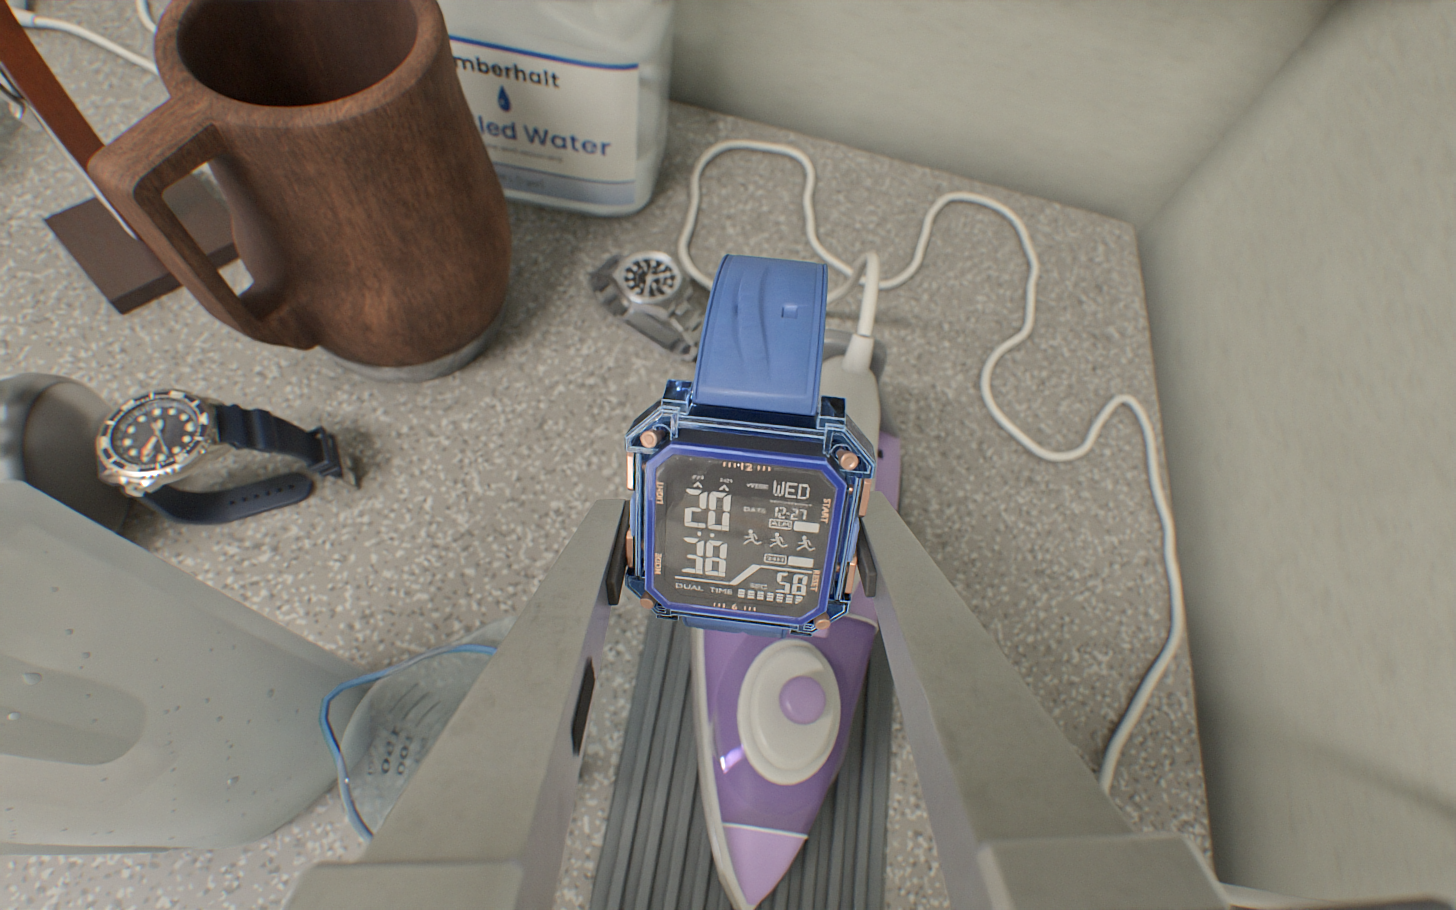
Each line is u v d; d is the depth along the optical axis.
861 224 0.517
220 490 0.357
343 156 0.268
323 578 0.346
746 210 0.505
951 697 0.105
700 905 0.302
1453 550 0.289
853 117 0.551
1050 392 0.473
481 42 0.372
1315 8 0.427
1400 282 0.341
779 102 0.551
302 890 0.077
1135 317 0.519
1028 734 0.098
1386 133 0.367
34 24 0.474
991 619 0.392
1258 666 0.374
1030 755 0.095
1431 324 0.321
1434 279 0.324
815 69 0.522
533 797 0.090
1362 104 0.387
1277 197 0.439
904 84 0.520
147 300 0.397
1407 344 0.330
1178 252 0.531
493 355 0.418
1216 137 0.510
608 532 0.153
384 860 0.082
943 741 0.097
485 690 0.109
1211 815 0.381
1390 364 0.337
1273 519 0.387
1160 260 0.553
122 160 0.236
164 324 0.394
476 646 0.253
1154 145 0.525
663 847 0.313
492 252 0.355
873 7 0.476
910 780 0.346
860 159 0.550
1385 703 0.303
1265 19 0.438
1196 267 0.505
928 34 0.485
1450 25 0.339
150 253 0.400
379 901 0.075
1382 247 0.356
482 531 0.369
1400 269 0.343
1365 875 0.293
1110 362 0.494
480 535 0.368
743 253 0.486
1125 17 0.453
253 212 0.292
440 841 0.085
